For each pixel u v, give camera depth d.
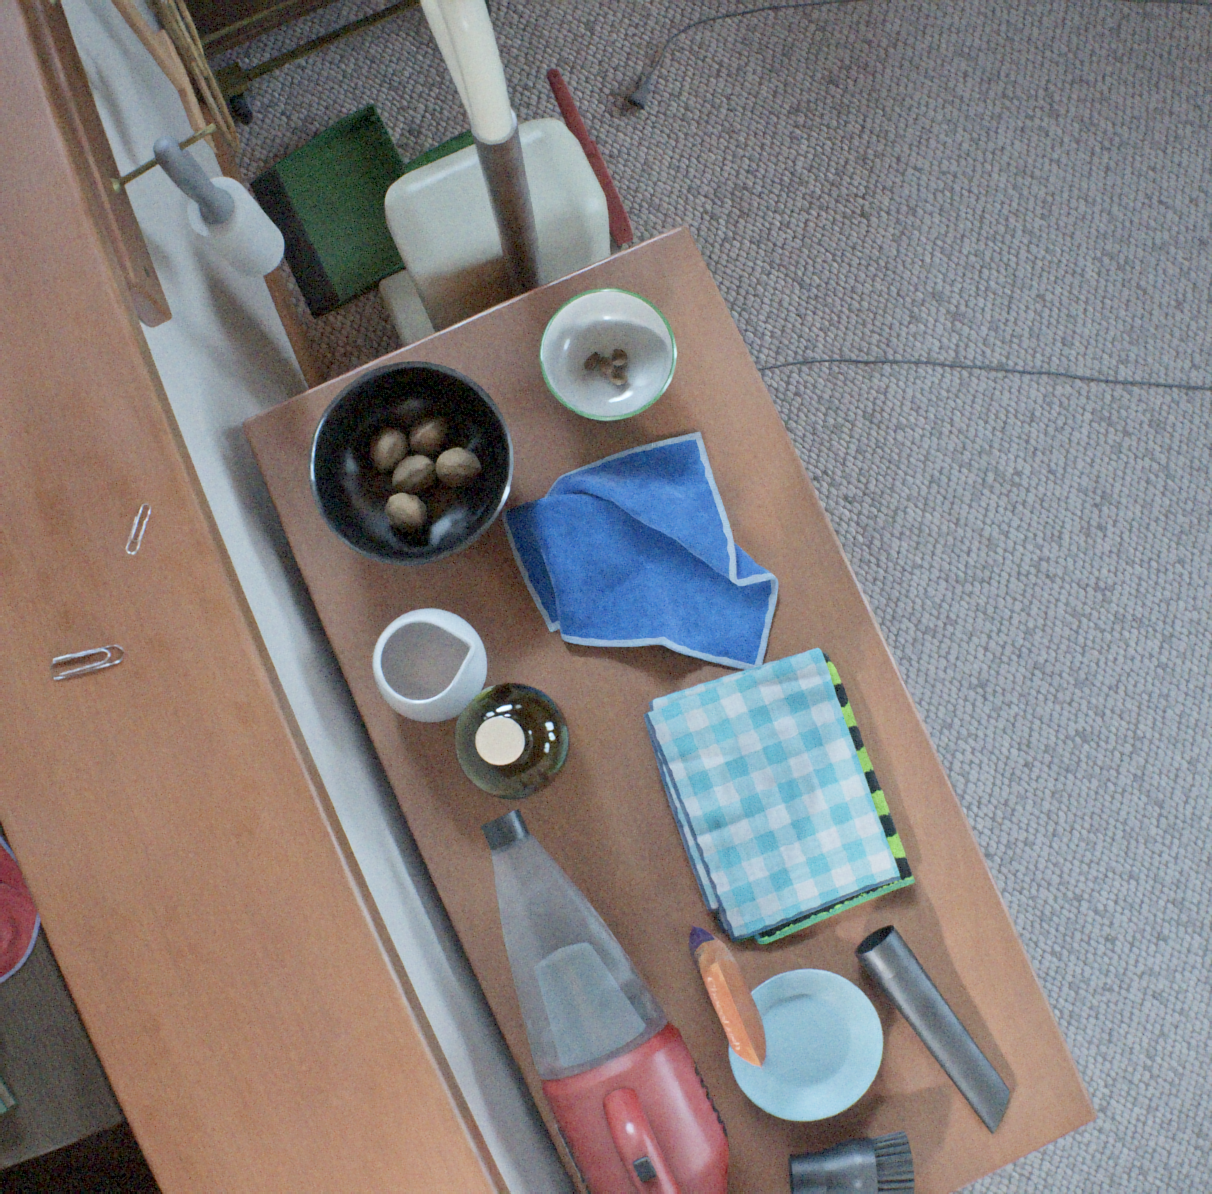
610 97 1.912
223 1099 0.734
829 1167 0.944
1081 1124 0.987
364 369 1.062
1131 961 1.758
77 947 0.744
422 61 1.922
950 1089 0.991
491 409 0.989
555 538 1.015
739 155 1.900
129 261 0.869
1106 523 1.832
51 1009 1.215
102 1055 0.737
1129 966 1.758
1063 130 1.904
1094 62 1.918
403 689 1.023
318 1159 0.729
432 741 1.027
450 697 0.953
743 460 1.052
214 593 0.769
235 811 0.754
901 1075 0.993
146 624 0.767
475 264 1.205
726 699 1.007
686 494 1.038
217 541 0.784
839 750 1.002
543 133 1.216
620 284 1.070
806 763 1.003
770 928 0.998
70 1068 1.208
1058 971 1.758
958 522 1.833
